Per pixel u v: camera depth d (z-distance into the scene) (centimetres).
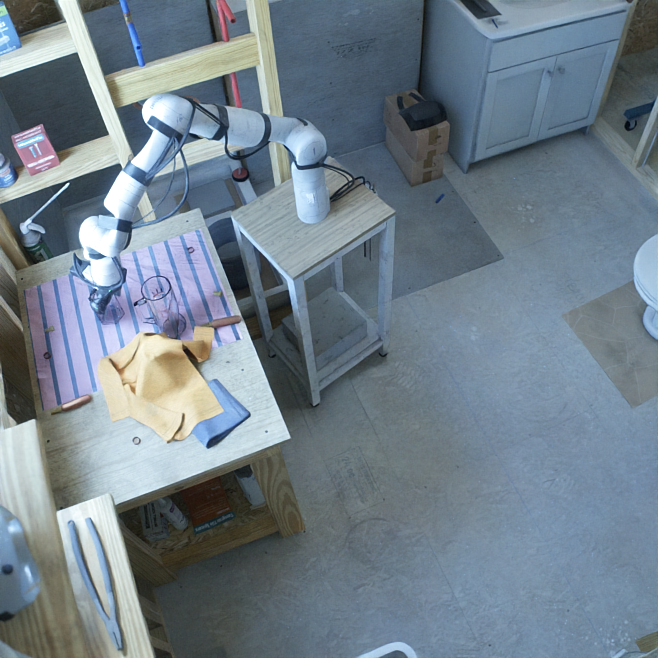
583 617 209.1
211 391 166.5
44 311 183.4
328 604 216.1
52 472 156.1
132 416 163.5
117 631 106.7
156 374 164.0
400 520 231.7
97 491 153.2
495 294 285.1
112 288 159.4
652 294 229.1
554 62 282.5
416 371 265.5
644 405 252.1
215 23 260.5
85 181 299.6
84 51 150.5
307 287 290.3
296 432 252.6
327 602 216.5
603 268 290.8
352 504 235.7
